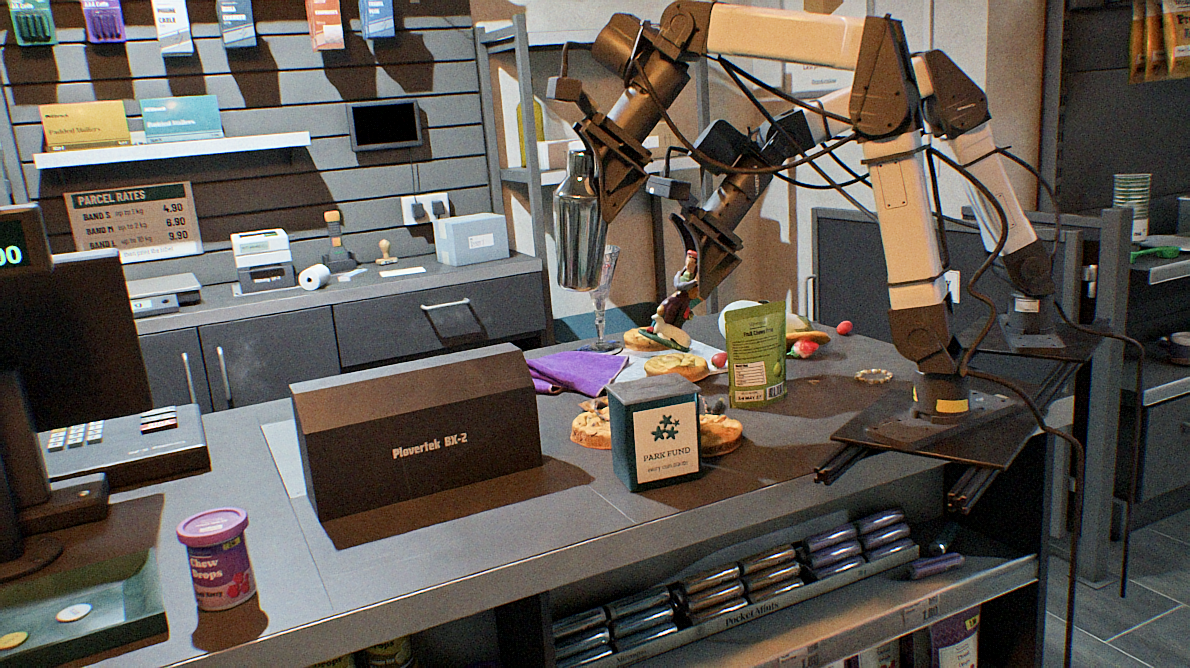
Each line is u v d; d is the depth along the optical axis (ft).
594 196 3.711
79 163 7.722
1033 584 4.275
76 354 3.499
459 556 2.988
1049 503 4.160
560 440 3.941
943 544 4.307
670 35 3.519
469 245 8.902
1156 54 7.781
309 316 8.089
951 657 4.221
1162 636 7.192
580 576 3.046
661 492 3.350
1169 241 8.815
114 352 3.560
